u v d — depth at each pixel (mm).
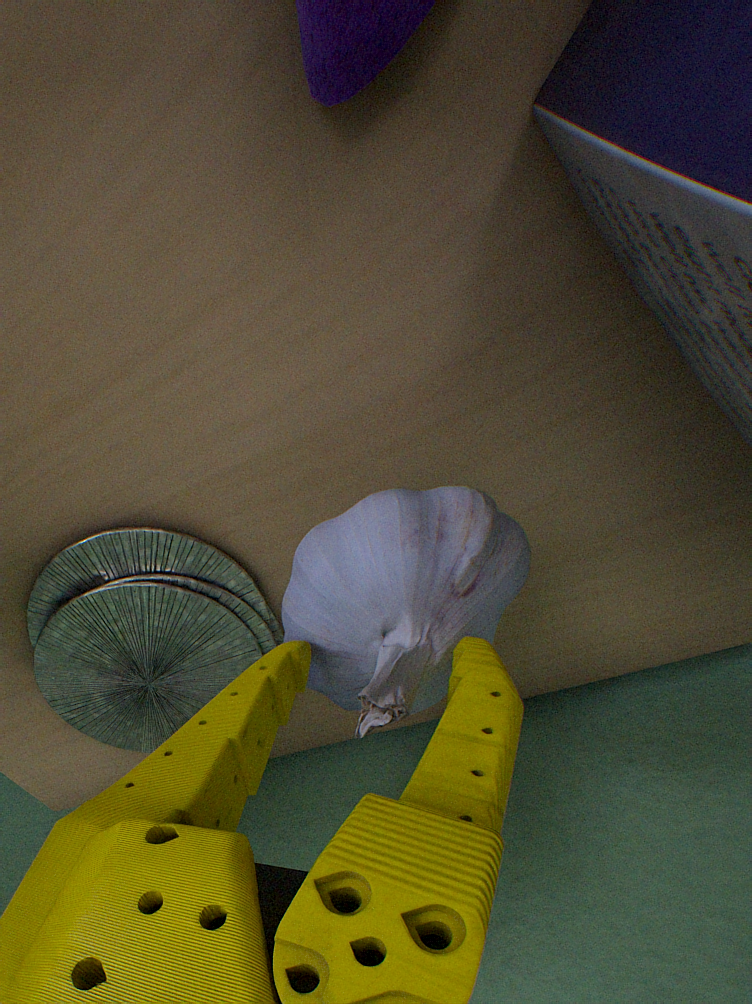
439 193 104
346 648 113
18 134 101
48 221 108
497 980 195
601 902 189
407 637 105
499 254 110
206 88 96
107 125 99
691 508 153
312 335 122
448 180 103
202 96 96
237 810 103
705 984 164
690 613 185
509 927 202
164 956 55
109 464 152
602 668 211
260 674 107
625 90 77
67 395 135
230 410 137
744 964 163
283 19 91
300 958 52
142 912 61
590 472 145
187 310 119
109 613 189
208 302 117
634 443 139
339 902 58
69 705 236
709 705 203
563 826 209
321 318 119
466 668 90
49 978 58
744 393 104
